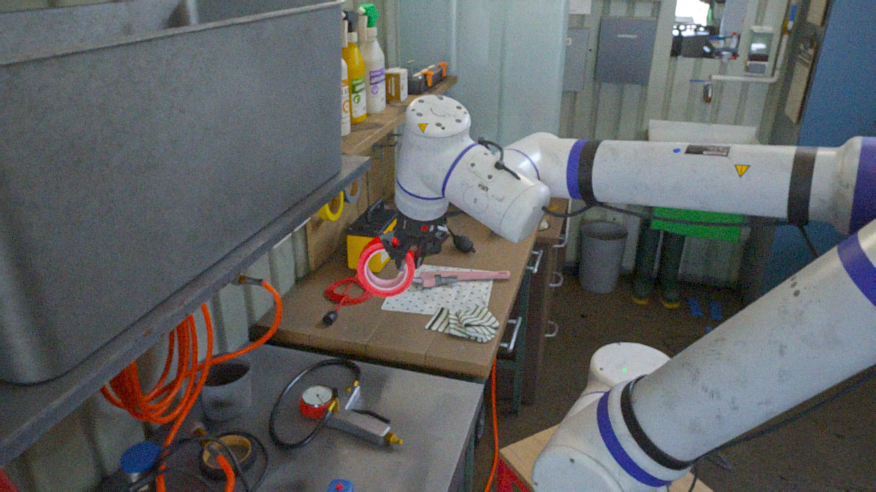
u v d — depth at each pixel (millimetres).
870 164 765
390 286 1229
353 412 1159
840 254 713
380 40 1985
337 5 944
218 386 1131
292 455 1095
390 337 1395
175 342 1197
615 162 950
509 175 923
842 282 696
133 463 1006
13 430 487
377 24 1945
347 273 1671
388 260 1726
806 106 2556
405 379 1291
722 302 3285
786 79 2903
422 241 1142
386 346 1363
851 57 2439
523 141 1041
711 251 3390
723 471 2214
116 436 1056
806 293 729
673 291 3208
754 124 3068
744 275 3233
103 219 560
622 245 3261
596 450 941
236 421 1173
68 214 522
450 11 2610
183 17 1049
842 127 2543
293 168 893
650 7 2993
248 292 1418
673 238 3259
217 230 735
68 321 540
